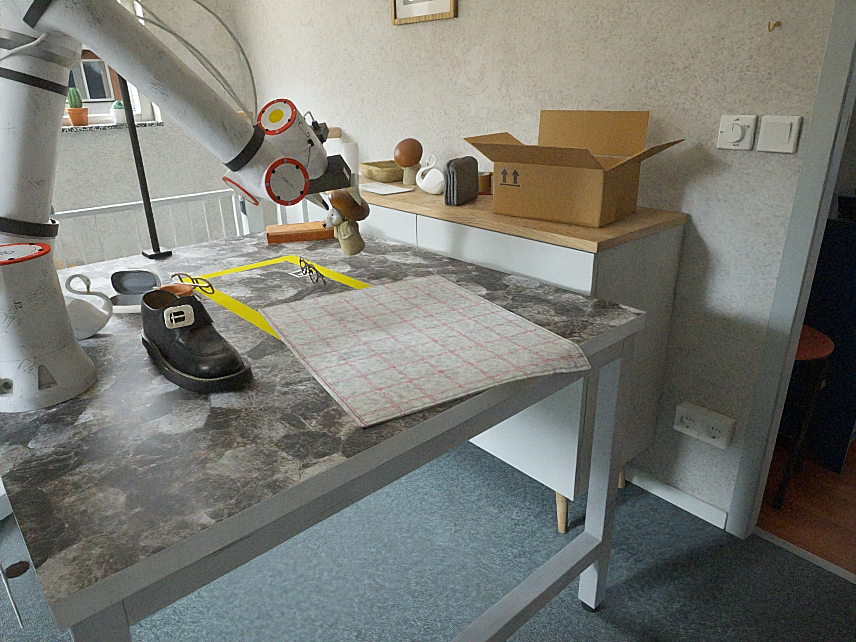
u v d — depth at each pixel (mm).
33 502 660
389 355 983
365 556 1596
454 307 1182
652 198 1571
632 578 1505
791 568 1523
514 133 1859
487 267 1537
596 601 1392
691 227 1512
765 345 1439
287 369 952
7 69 863
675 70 1441
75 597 542
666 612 1408
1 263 789
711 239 1482
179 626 1403
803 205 1299
